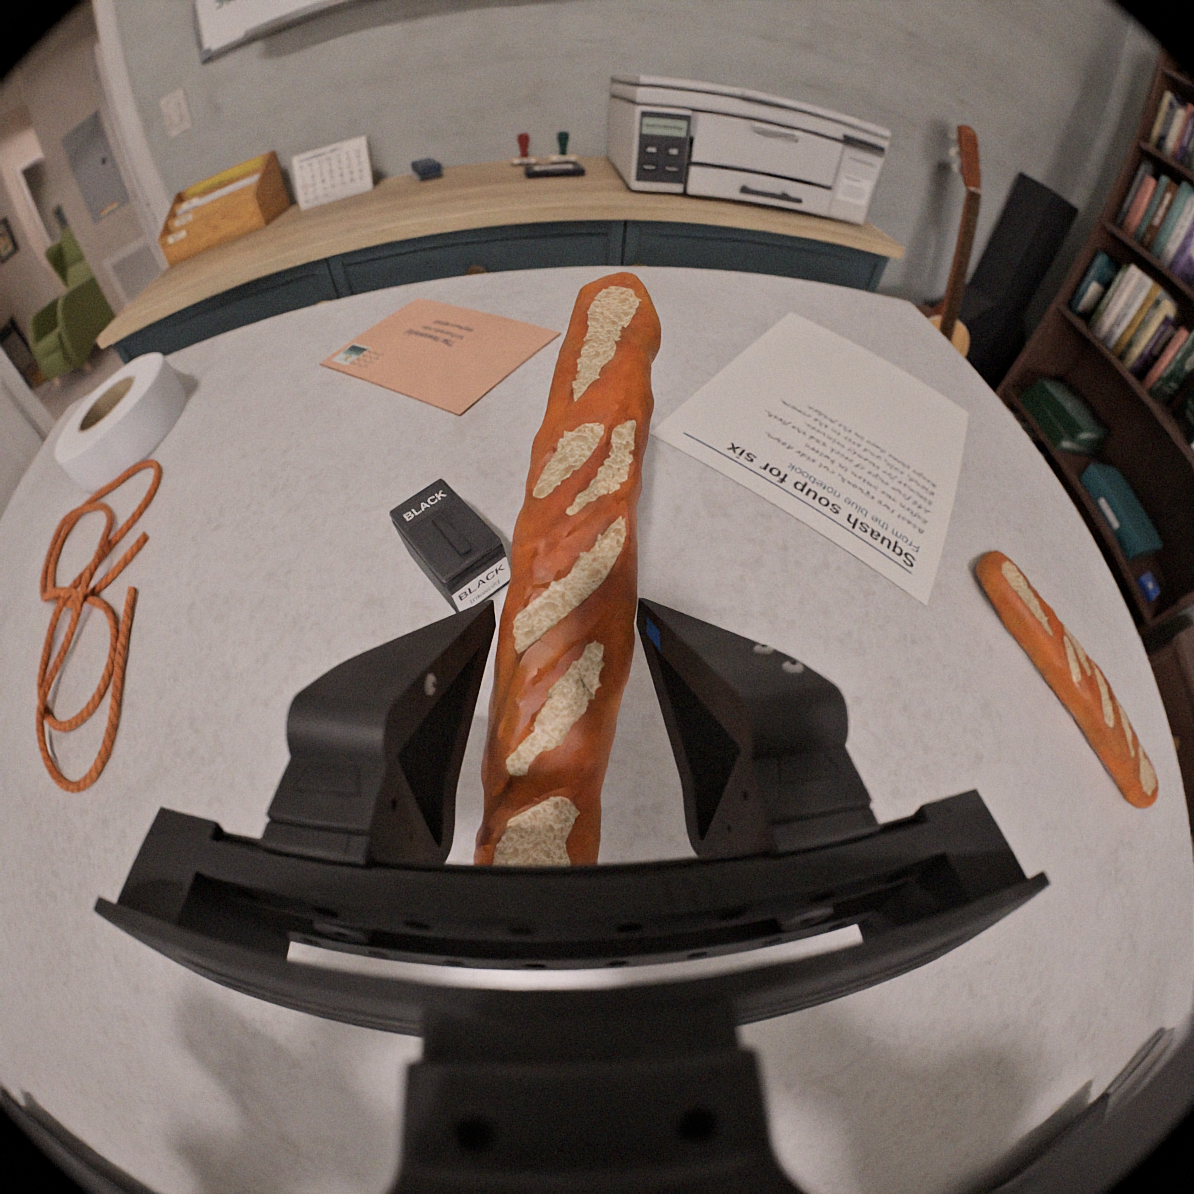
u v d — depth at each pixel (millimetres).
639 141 483
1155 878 141
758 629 240
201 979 132
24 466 812
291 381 346
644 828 191
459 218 513
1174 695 469
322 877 52
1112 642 239
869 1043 133
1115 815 173
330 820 59
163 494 282
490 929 54
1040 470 331
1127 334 545
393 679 81
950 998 139
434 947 65
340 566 252
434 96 572
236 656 221
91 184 942
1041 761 199
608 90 615
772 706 74
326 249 500
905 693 223
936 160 679
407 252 559
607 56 542
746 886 55
